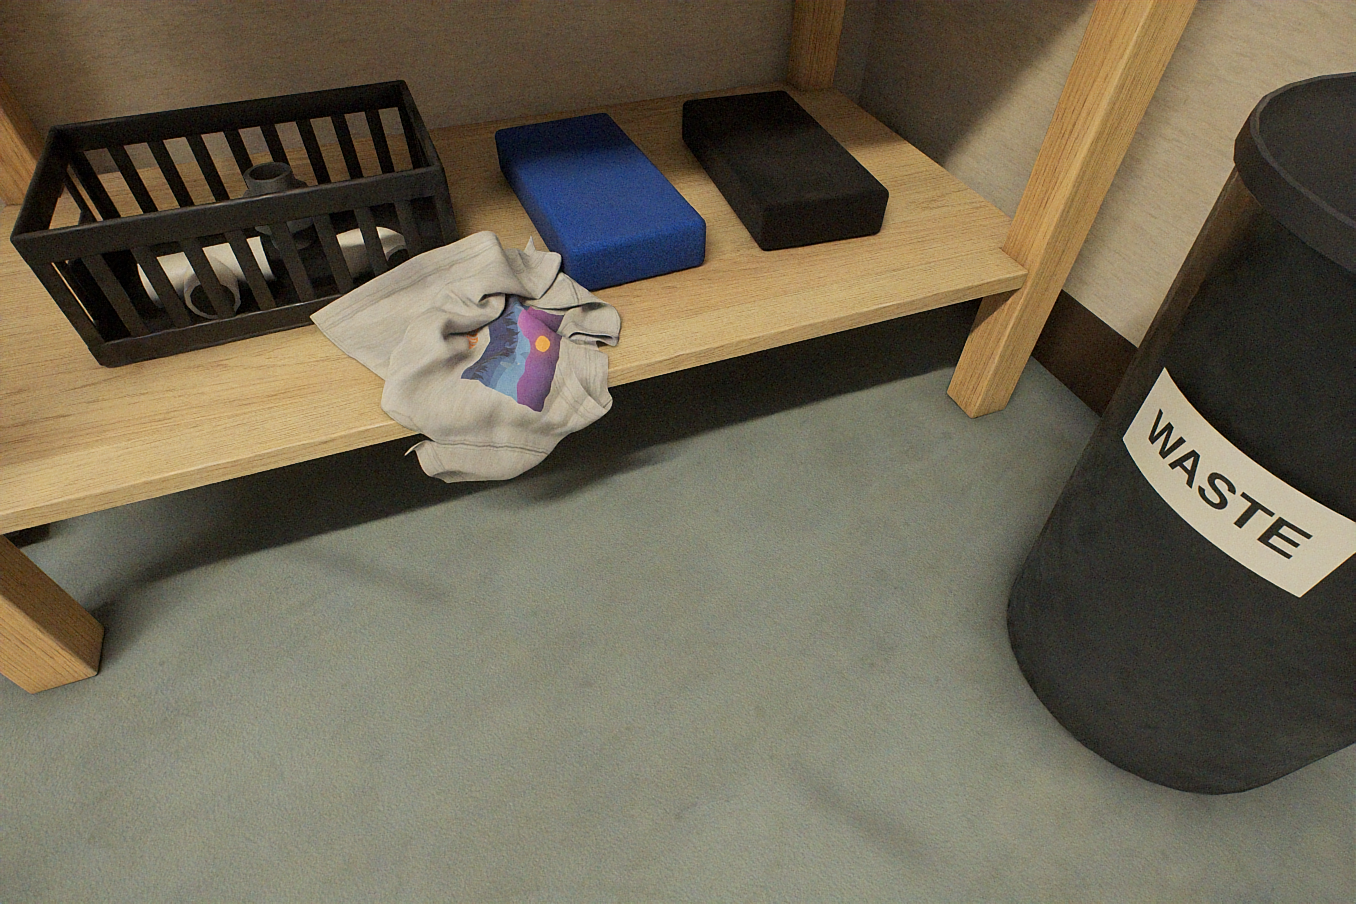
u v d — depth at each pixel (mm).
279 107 682
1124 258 781
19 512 495
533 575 699
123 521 735
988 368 804
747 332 639
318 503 755
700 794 564
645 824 549
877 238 750
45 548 711
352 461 796
